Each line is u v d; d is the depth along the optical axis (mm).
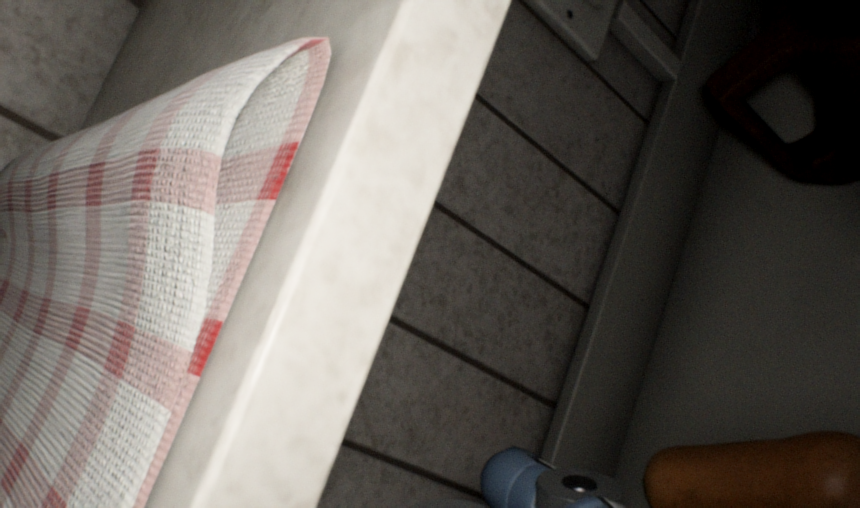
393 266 127
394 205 127
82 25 329
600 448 522
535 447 505
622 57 539
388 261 127
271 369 115
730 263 533
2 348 230
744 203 544
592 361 513
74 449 143
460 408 465
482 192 468
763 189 537
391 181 126
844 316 458
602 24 507
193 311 125
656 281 550
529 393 501
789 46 371
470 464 472
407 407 441
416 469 448
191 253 128
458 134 135
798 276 491
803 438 402
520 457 180
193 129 133
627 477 524
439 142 132
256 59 138
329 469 122
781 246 509
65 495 136
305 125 134
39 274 217
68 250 188
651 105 561
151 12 313
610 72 532
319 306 119
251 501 114
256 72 131
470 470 472
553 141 502
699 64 569
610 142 536
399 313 435
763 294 504
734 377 495
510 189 481
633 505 511
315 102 135
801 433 449
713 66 579
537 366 503
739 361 497
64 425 153
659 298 553
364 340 125
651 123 553
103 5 334
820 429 442
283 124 141
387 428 433
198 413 121
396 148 127
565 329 517
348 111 126
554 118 502
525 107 486
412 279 439
